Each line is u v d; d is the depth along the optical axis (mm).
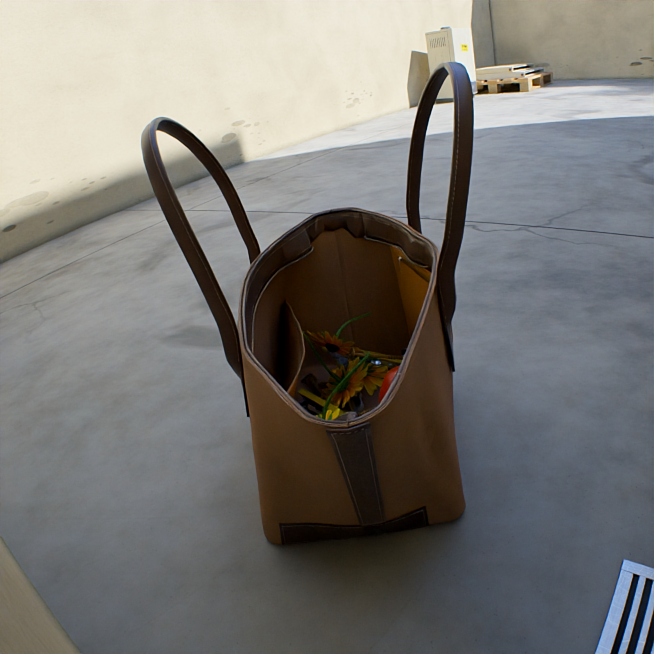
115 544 498
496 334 740
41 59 1851
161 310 1070
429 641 353
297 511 428
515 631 343
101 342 980
